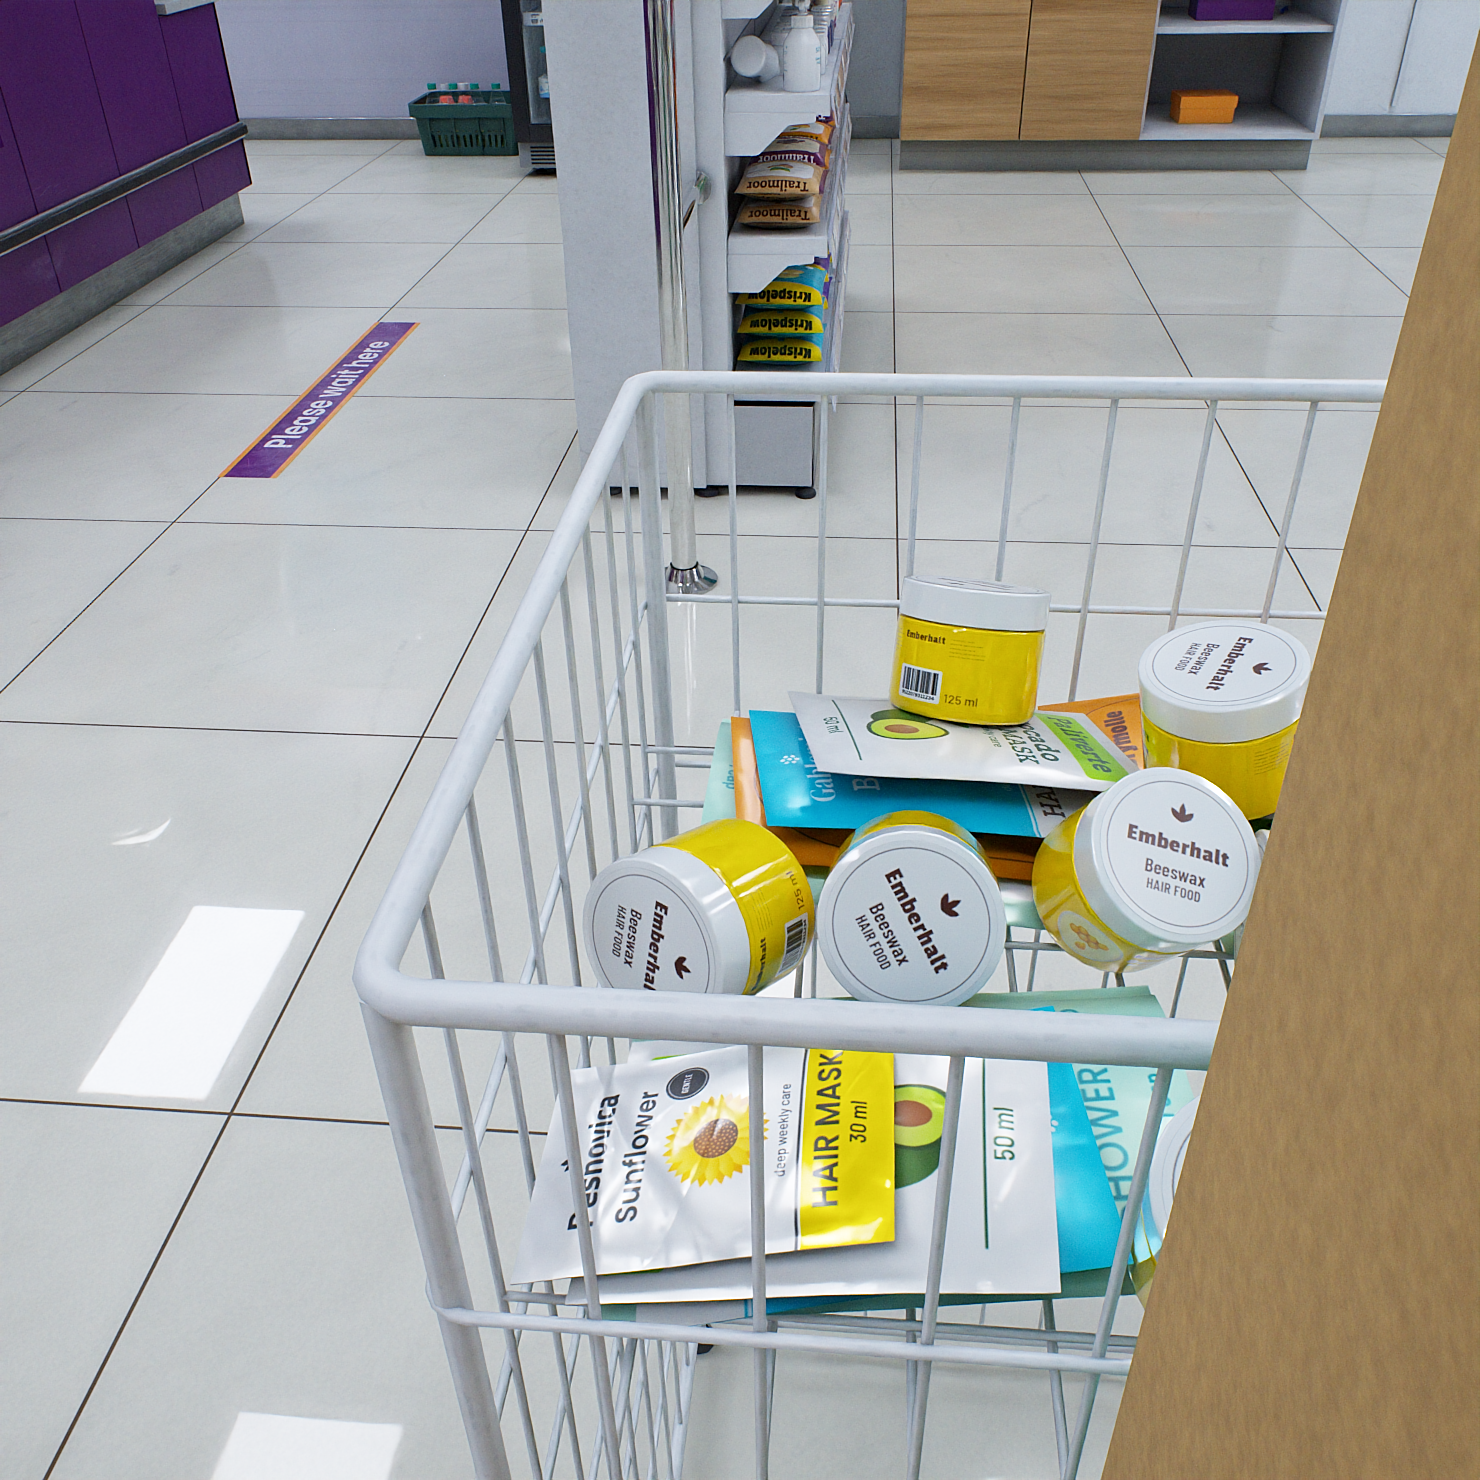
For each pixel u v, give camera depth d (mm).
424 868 312
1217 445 2422
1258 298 3151
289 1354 1006
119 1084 1228
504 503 2271
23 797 1599
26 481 2388
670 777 709
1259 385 567
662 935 466
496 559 2097
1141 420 2529
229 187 3764
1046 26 4054
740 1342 334
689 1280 391
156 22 3353
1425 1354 132
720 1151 411
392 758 1652
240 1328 1025
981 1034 267
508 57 4165
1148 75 4120
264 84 4922
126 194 3230
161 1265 1071
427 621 1937
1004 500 610
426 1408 970
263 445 2507
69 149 3010
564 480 2347
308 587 2031
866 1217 379
